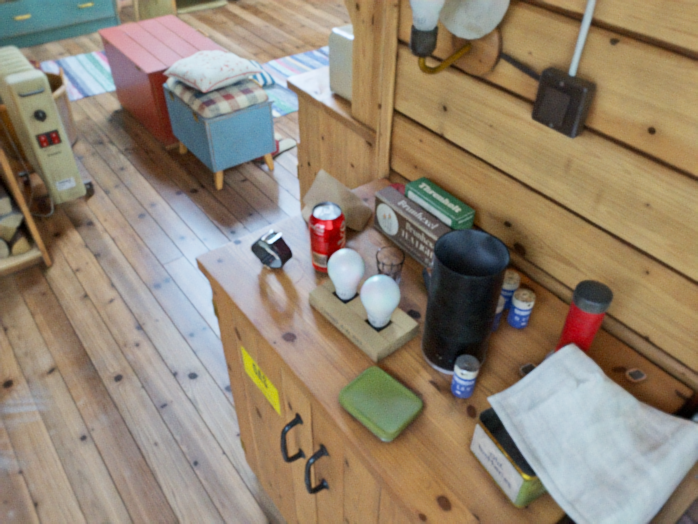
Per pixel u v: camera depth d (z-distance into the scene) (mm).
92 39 3972
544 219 986
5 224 2132
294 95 3354
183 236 2401
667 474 703
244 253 1092
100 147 2923
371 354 900
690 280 829
